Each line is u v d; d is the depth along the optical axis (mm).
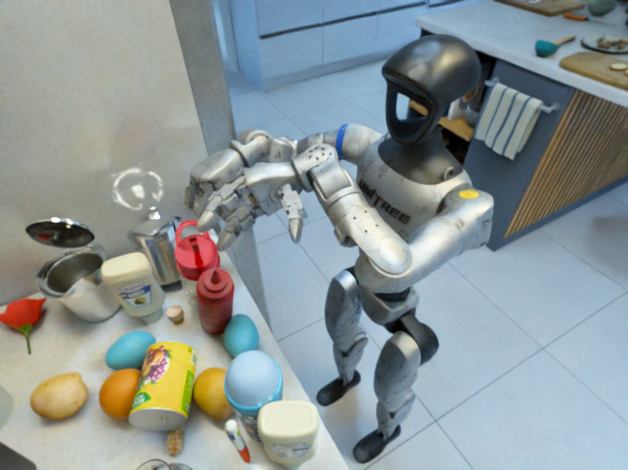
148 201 757
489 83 1613
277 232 2173
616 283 1864
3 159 591
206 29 660
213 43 679
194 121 702
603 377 1540
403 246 500
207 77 710
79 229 614
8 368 647
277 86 3524
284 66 3373
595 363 1582
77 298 637
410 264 494
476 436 1397
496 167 1806
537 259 1983
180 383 534
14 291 736
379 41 3699
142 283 630
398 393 961
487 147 1809
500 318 1741
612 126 1770
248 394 446
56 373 638
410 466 1335
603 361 1587
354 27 3476
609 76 1316
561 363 1585
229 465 535
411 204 636
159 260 702
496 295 1831
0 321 668
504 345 1647
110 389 544
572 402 1474
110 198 715
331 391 1488
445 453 1360
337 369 1443
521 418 1437
